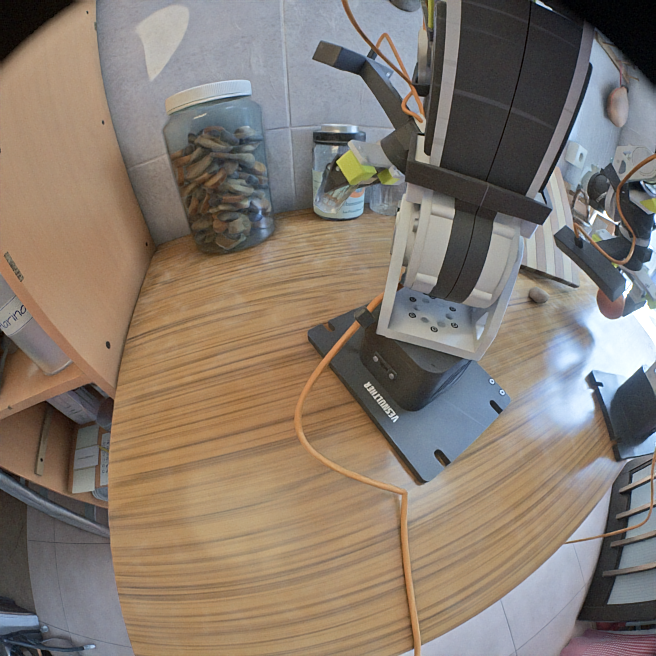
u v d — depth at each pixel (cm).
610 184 13.3
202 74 21.0
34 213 11.1
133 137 25.5
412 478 18.5
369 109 33.1
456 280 12.5
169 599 13.0
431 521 16.5
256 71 23.3
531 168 6.7
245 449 20.2
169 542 15.7
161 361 25.8
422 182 9.8
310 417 21.8
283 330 27.6
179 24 10.5
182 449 20.2
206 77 21.7
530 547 13.9
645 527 34.6
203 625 12.1
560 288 33.8
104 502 59.7
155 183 34.3
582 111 22.8
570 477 16.5
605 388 20.6
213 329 28.1
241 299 30.9
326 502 17.8
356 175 19.7
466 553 14.7
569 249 21.2
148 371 25.0
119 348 26.8
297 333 27.2
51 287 14.9
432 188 9.9
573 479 16.3
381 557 15.3
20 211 9.2
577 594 46.8
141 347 27.1
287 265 34.9
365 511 17.3
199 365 25.3
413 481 18.3
